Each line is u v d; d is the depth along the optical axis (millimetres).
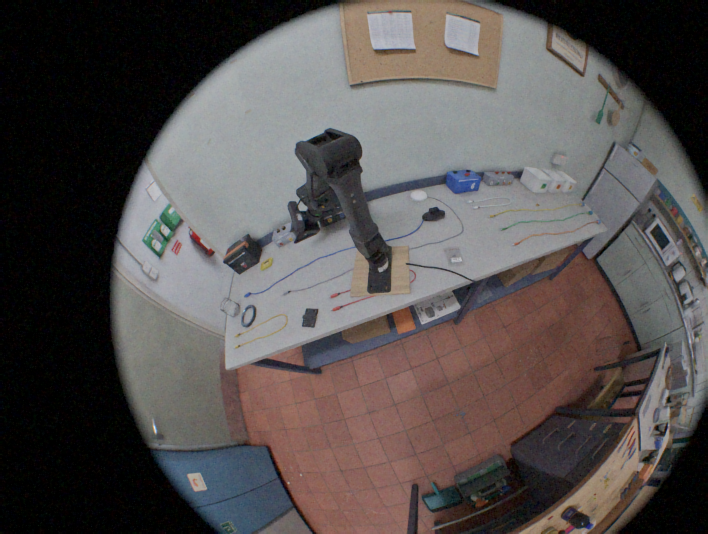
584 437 479
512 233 667
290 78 162
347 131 454
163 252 416
